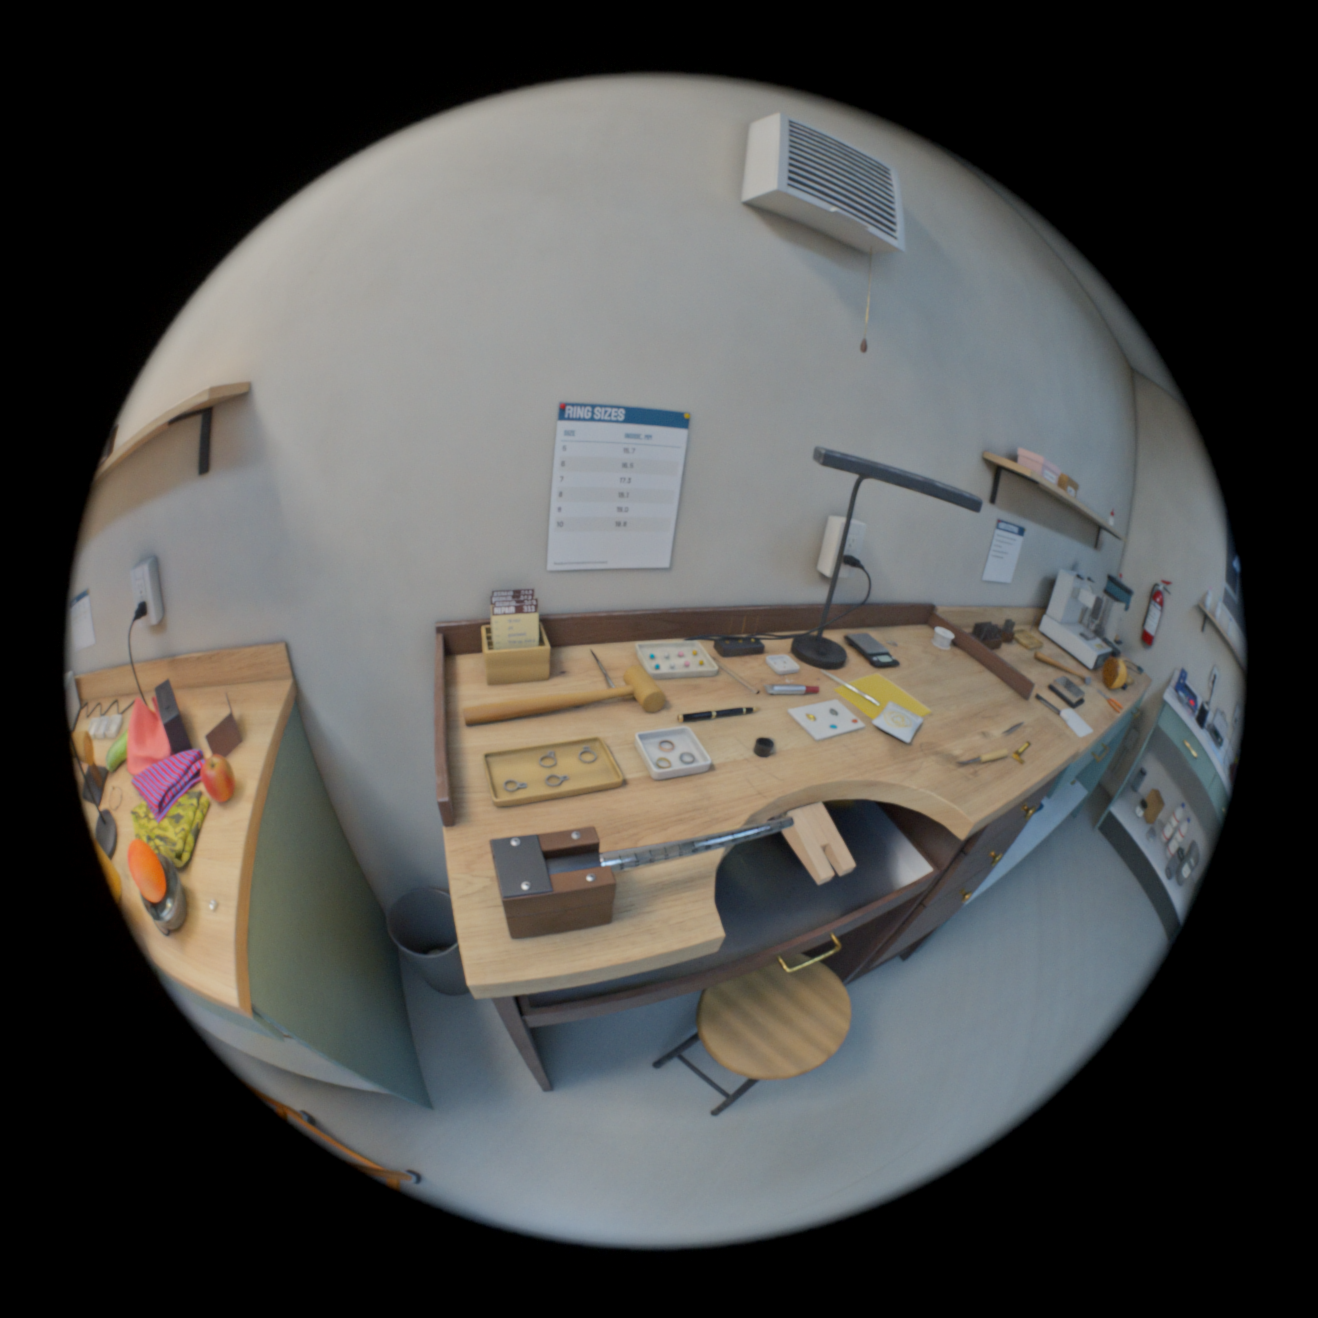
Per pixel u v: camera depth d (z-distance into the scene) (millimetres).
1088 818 1798
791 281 672
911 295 736
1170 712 1226
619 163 453
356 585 707
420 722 876
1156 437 1207
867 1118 725
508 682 767
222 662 635
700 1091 877
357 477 624
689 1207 477
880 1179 441
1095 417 1164
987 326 822
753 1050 631
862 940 940
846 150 401
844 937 1001
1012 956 1169
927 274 709
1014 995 1004
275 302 381
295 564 642
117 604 440
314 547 645
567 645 892
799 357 763
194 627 587
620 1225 382
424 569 743
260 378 453
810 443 865
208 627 604
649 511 830
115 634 457
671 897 474
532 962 385
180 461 431
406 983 1025
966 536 1153
